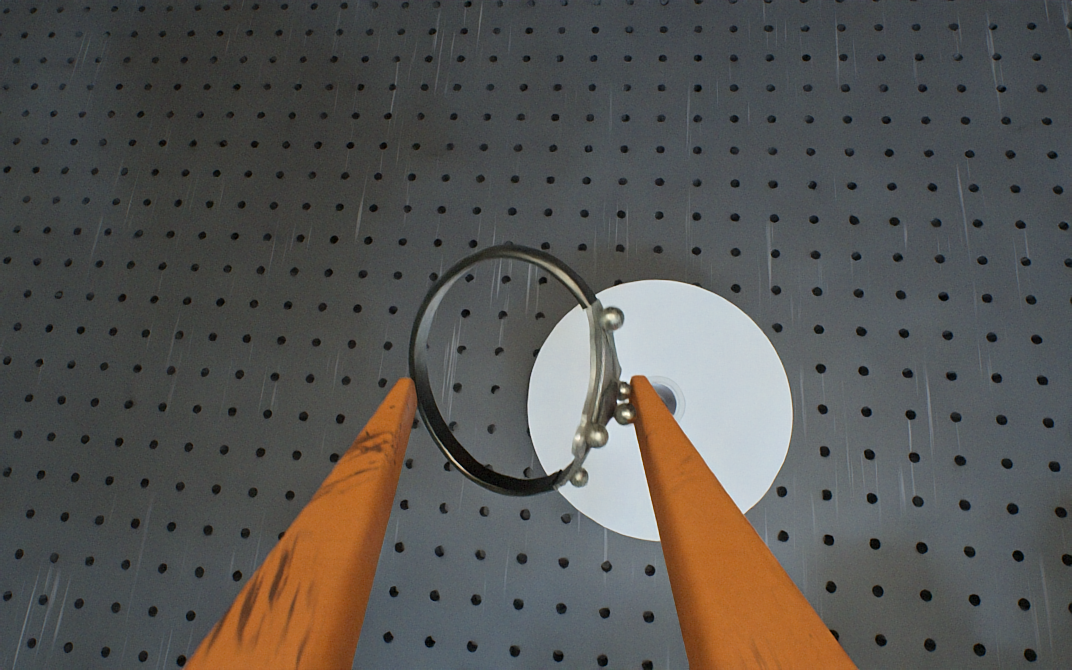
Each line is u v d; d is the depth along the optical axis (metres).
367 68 0.412
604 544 0.317
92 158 0.415
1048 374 0.318
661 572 0.311
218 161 0.404
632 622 0.306
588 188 0.372
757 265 0.349
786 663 0.075
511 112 0.392
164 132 0.414
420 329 0.134
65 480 0.356
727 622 0.080
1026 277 0.332
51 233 0.402
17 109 0.432
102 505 0.350
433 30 0.418
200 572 0.339
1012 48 0.369
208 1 0.441
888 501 0.310
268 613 0.082
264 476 0.345
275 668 0.075
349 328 0.363
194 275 0.383
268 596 0.084
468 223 0.374
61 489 0.355
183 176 0.403
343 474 0.106
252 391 0.359
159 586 0.334
